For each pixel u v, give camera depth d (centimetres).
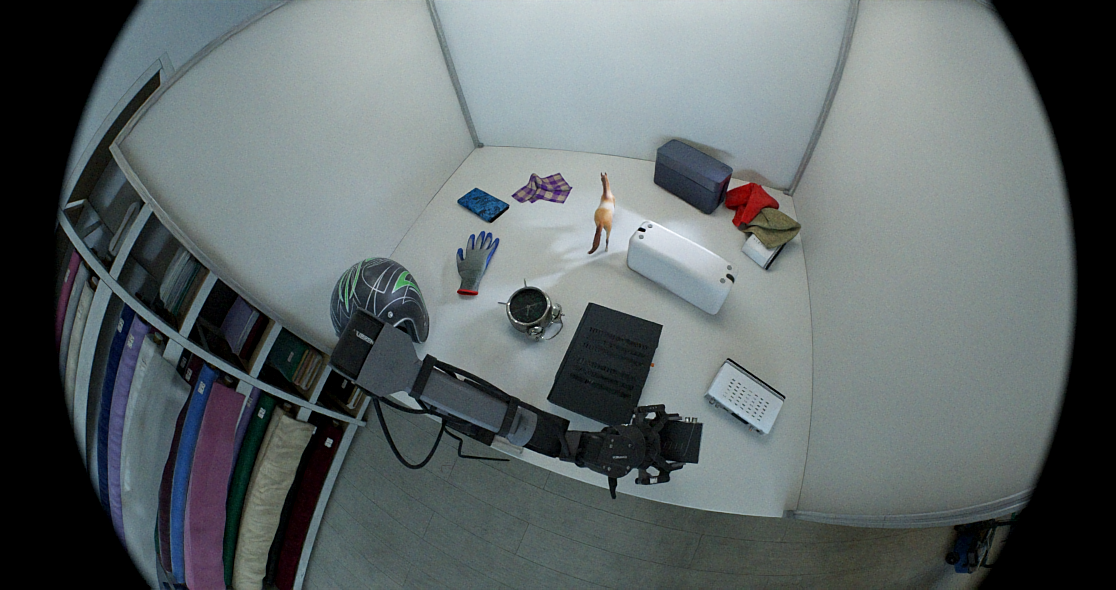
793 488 47.7
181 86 16.5
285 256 60.3
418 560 105.6
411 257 98.4
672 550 101.9
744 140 88.0
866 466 30.1
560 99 100.8
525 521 117.9
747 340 69.5
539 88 99.0
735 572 88.1
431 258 96.8
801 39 50.6
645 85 85.9
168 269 48.1
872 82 37.0
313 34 43.6
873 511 22.7
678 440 48.4
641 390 62.5
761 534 96.3
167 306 42.5
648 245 75.1
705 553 97.7
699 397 64.1
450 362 76.1
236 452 74.8
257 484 75.4
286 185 55.5
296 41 40.2
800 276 76.8
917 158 27.3
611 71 85.5
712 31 62.0
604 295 81.8
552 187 107.2
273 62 37.4
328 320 78.5
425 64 86.2
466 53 91.6
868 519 21.9
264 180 48.7
